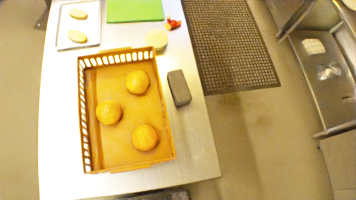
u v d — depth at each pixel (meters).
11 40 1.906
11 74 1.774
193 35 2.167
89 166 0.730
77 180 0.742
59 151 0.772
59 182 0.729
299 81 2.136
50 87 0.862
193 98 0.925
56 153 0.767
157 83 0.897
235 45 2.195
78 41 0.938
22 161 1.516
